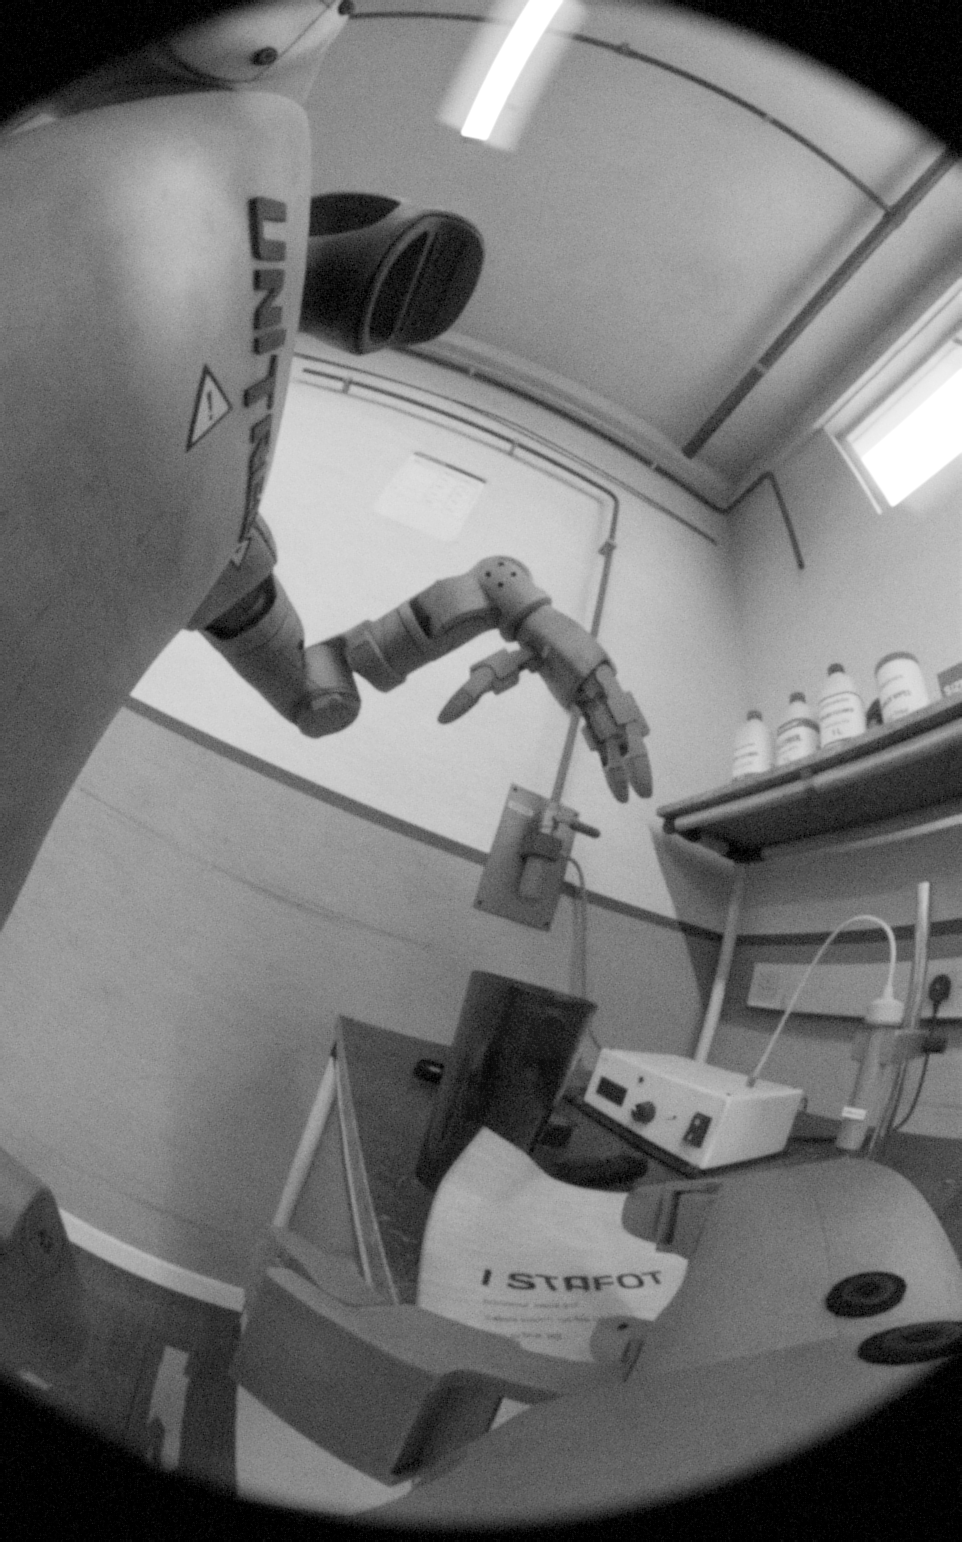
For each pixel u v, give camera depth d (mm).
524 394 1254
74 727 99
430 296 184
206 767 655
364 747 744
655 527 1219
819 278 532
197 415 73
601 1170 225
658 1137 311
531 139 427
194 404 70
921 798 442
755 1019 655
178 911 575
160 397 59
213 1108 486
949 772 369
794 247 478
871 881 550
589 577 1035
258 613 268
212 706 686
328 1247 433
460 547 943
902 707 426
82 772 580
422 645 362
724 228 544
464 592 353
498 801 785
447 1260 115
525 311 1116
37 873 505
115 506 69
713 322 900
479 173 595
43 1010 436
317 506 872
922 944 231
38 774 88
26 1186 75
